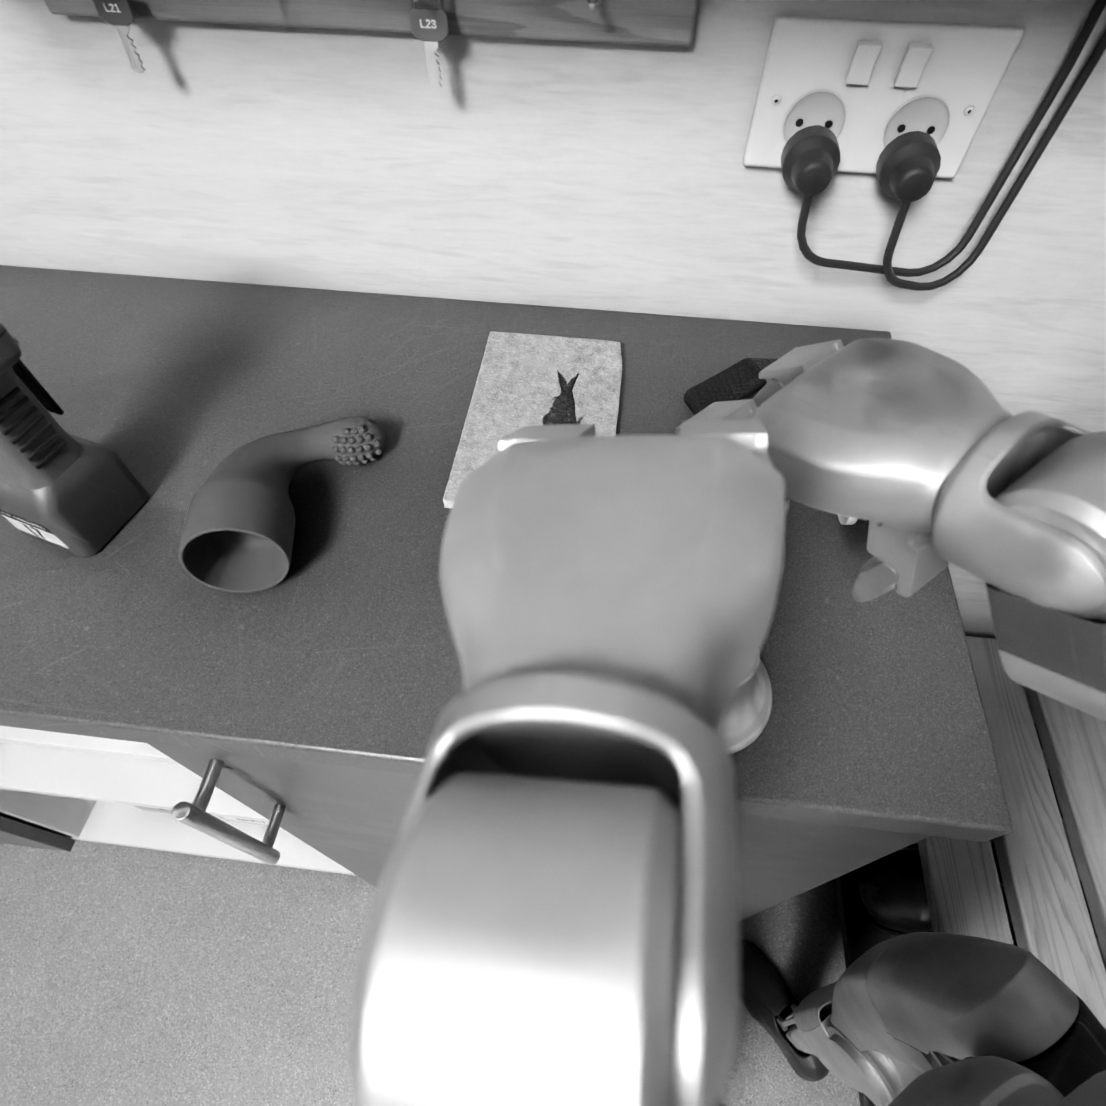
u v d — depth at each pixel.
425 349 0.560
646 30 0.410
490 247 0.556
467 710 0.119
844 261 0.484
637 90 0.449
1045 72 0.416
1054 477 0.213
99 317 0.581
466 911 0.091
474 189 0.517
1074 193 0.471
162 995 1.057
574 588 0.139
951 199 0.484
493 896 0.092
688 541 0.145
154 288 0.604
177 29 0.450
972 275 0.529
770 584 0.144
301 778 0.482
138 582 0.431
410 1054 0.085
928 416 0.251
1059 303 0.540
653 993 0.083
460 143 0.490
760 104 0.439
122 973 1.074
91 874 1.154
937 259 0.521
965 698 0.390
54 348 0.558
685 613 0.133
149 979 1.069
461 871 0.095
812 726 0.380
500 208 0.527
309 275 0.598
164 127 0.505
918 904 1.016
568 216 0.526
